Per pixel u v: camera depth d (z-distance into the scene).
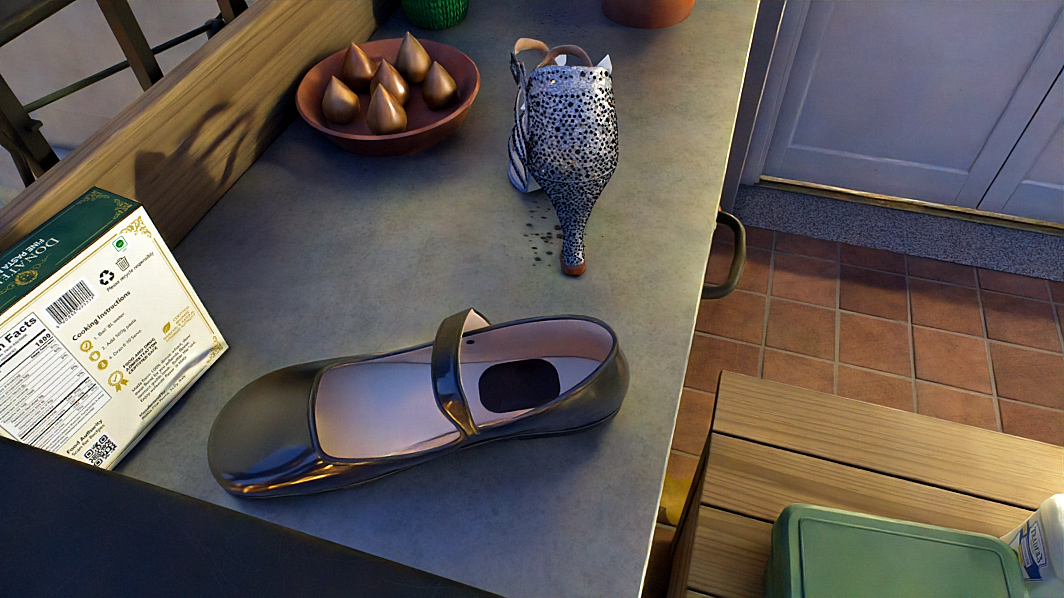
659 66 0.684
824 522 0.571
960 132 1.608
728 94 0.648
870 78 1.579
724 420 0.777
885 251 1.670
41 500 0.198
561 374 0.423
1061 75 1.445
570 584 0.352
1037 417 1.354
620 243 0.518
